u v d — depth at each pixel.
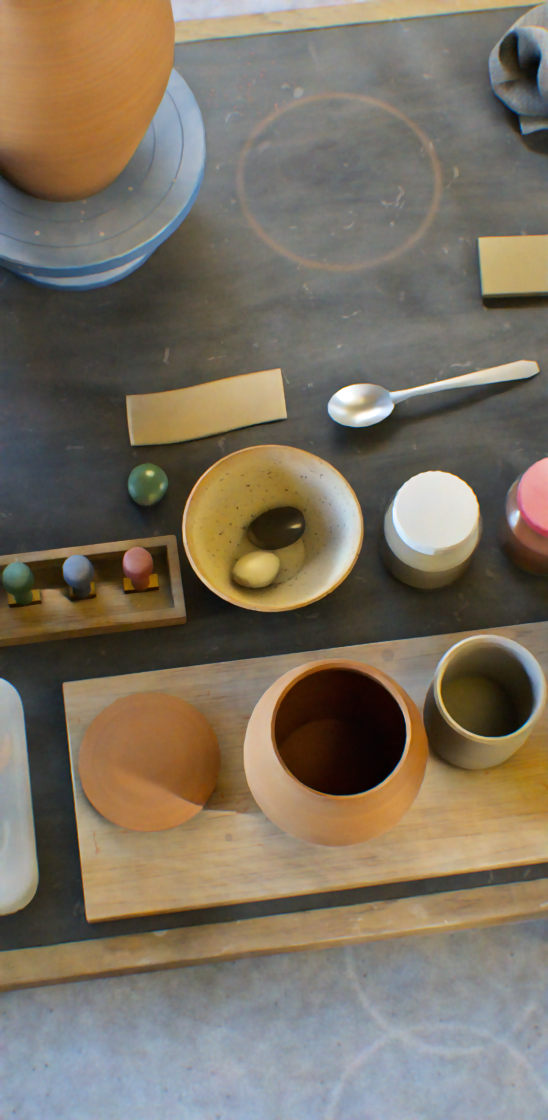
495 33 1.706
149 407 1.564
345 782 1.422
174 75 1.561
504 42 1.648
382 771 1.425
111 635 1.494
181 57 1.692
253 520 1.518
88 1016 2.134
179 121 1.545
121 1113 2.096
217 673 1.465
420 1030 2.133
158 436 1.555
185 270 1.613
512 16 1.713
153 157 1.532
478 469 1.550
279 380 1.575
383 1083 2.112
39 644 1.490
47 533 1.524
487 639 1.367
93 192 1.506
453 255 1.622
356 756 1.429
